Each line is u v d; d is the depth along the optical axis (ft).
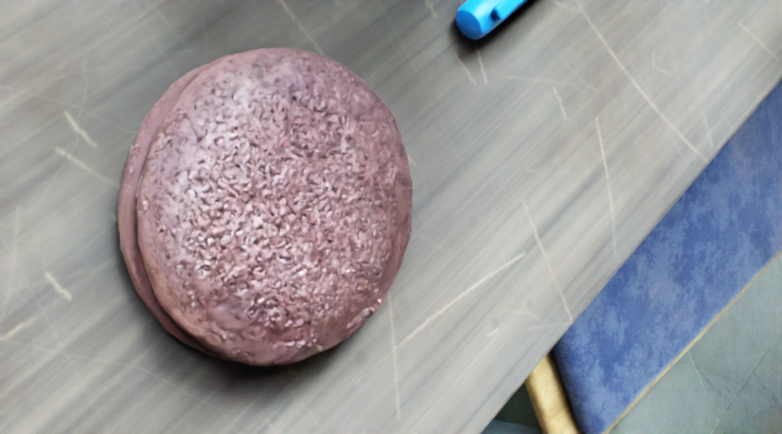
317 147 0.591
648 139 0.922
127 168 0.563
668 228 2.528
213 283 0.557
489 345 0.806
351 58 0.690
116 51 0.580
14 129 0.546
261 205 0.568
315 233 0.594
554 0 0.821
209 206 0.549
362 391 0.722
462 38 0.757
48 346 0.569
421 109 0.736
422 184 0.743
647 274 2.486
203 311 0.560
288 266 0.583
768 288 5.864
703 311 2.663
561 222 0.852
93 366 0.587
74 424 0.583
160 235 0.541
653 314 2.517
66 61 0.562
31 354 0.563
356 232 0.616
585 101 0.859
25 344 0.560
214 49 0.621
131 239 0.564
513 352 0.826
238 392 0.653
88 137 0.573
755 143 2.759
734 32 0.998
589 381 2.374
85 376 0.584
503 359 0.818
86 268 0.579
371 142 0.620
